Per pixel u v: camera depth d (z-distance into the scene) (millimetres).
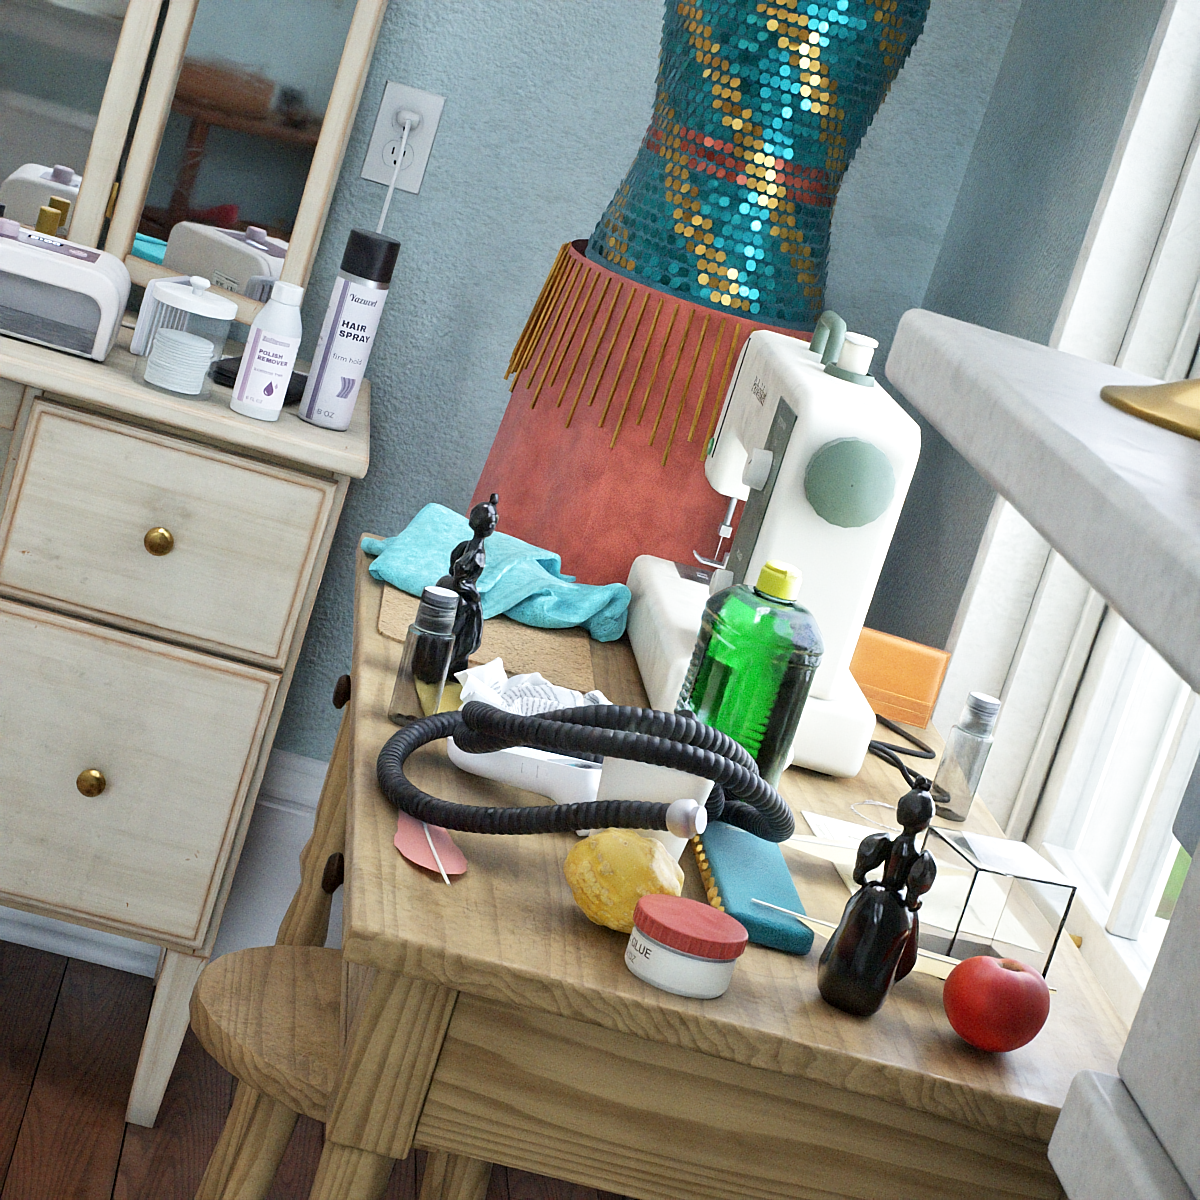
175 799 3048
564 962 1766
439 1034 1766
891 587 3234
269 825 3544
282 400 2995
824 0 2841
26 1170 2980
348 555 3496
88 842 3051
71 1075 3227
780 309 2938
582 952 1793
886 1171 1815
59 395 2960
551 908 1855
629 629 2593
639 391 2915
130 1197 2992
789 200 2939
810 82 2883
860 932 1821
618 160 3410
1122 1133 1062
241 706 3030
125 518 2975
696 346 2901
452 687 2287
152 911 3074
